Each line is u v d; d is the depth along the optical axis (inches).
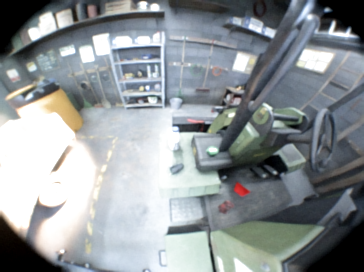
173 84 87.29
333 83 27.26
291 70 52.22
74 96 77.12
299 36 2.38
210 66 73.72
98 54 52.69
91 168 43.09
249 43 55.94
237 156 24.27
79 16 20.37
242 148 20.94
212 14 38.17
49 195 20.14
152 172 47.10
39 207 18.31
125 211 30.73
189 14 38.41
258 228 7.05
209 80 86.59
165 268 13.88
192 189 20.84
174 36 51.45
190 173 23.57
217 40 55.81
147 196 37.53
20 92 20.30
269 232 5.34
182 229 16.56
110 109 89.72
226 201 23.04
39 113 33.46
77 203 27.72
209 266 7.54
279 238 3.77
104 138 60.57
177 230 16.00
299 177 45.22
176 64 70.65
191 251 10.34
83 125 68.54
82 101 84.35
